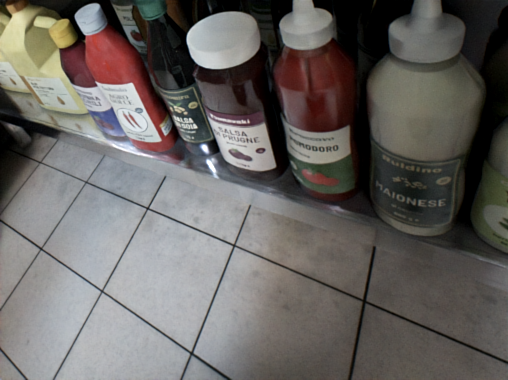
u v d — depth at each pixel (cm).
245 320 60.6
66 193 98.5
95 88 63.5
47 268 84.0
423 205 36.2
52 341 71.5
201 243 73.1
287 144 45.7
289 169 52.0
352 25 61.3
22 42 74.5
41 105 90.3
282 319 58.6
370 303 55.6
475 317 49.8
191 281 68.7
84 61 61.3
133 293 71.6
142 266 74.8
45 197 100.7
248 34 39.8
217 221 75.0
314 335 55.5
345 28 62.4
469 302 51.1
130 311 69.6
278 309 59.8
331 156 40.9
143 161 67.2
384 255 59.0
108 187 93.7
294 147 43.7
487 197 34.0
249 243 69.2
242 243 69.7
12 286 84.5
